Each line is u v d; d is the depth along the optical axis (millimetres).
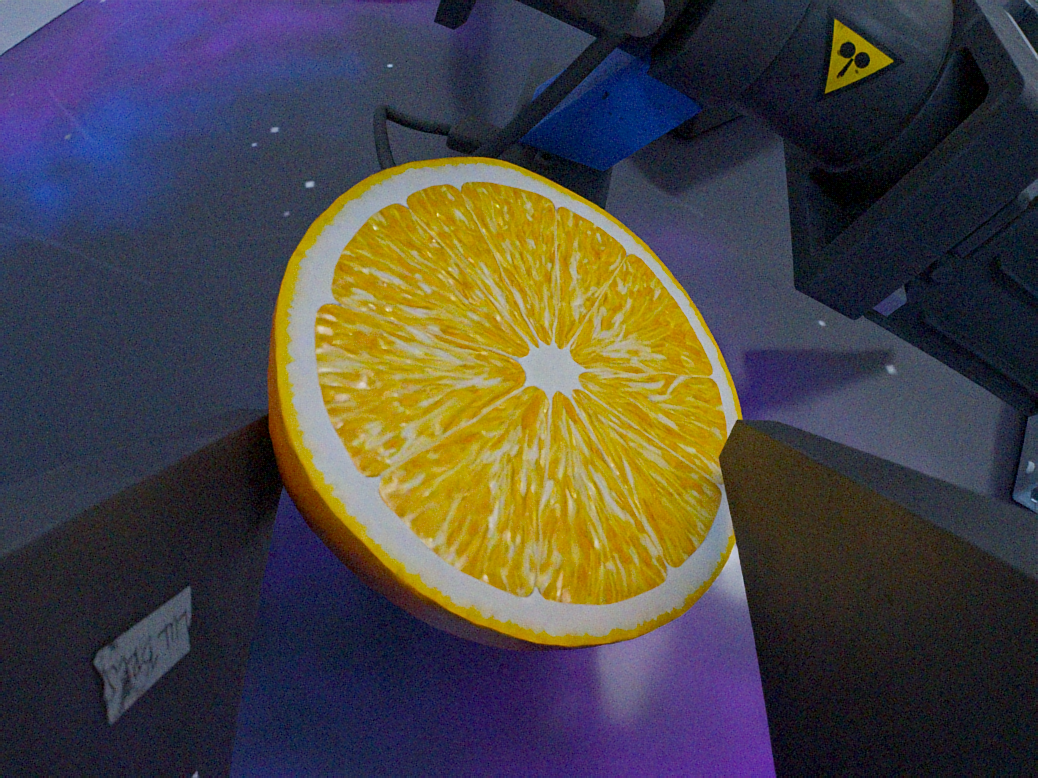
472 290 97
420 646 190
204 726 65
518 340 97
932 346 170
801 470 74
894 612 52
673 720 180
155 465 60
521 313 100
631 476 96
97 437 220
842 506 64
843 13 118
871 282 144
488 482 84
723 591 200
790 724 70
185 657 62
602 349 105
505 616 77
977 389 239
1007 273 137
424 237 97
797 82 131
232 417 87
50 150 302
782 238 274
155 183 286
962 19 118
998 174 111
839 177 157
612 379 104
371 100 315
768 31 121
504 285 102
